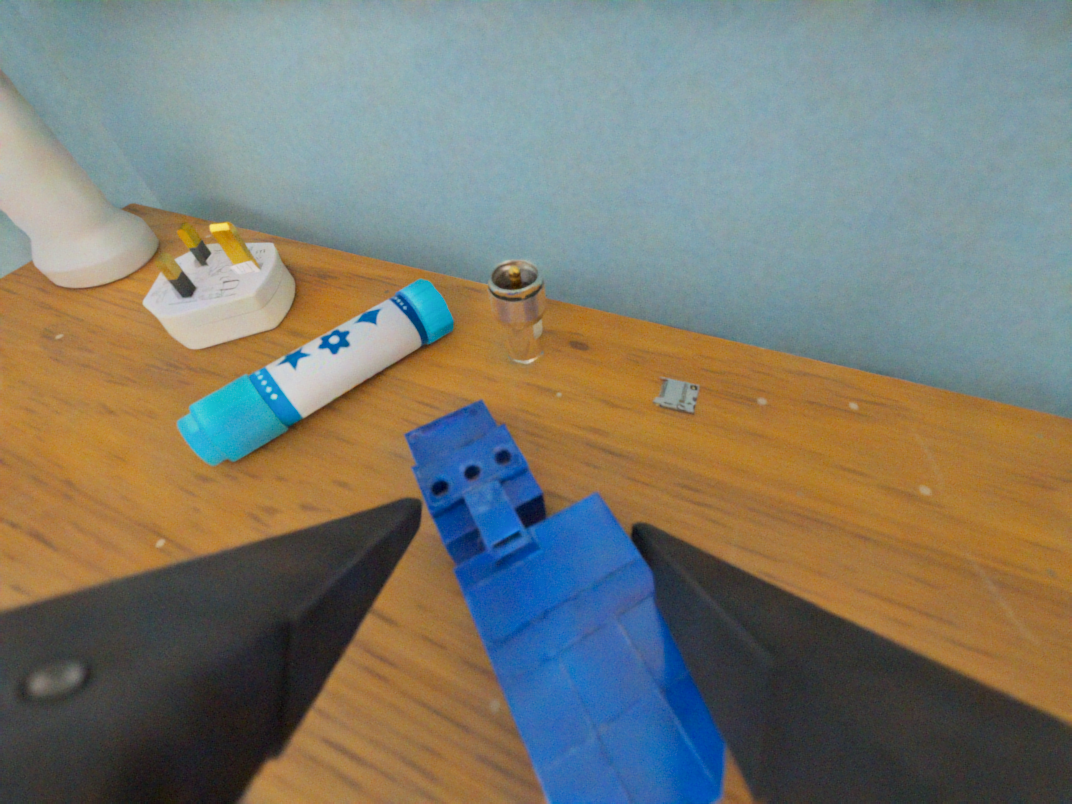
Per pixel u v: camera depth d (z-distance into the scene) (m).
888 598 0.125
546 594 0.107
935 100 0.134
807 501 0.143
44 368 0.207
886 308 0.183
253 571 0.069
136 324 0.221
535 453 0.161
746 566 0.132
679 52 0.150
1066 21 0.114
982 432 0.153
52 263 0.232
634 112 0.168
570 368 0.184
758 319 0.210
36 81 0.272
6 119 0.197
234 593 0.061
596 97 0.170
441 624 0.129
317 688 0.068
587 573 0.109
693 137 0.166
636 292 0.227
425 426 0.144
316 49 0.201
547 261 0.235
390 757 0.111
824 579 0.129
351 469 0.162
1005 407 0.159
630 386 0.176
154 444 0.175
